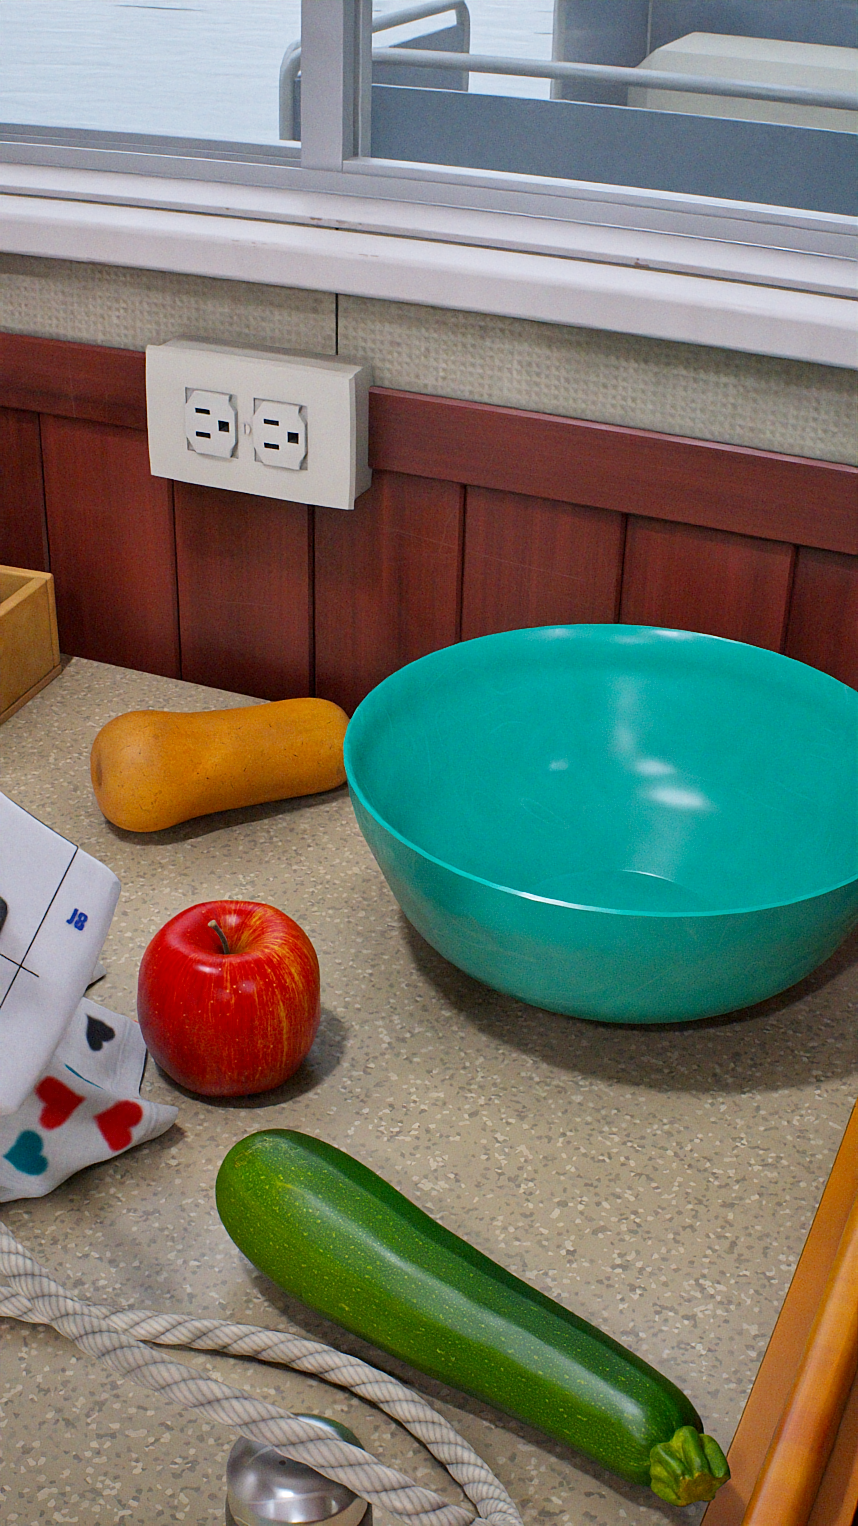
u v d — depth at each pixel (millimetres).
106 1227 641
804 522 842
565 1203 659
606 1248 639
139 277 928
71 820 880
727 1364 592
